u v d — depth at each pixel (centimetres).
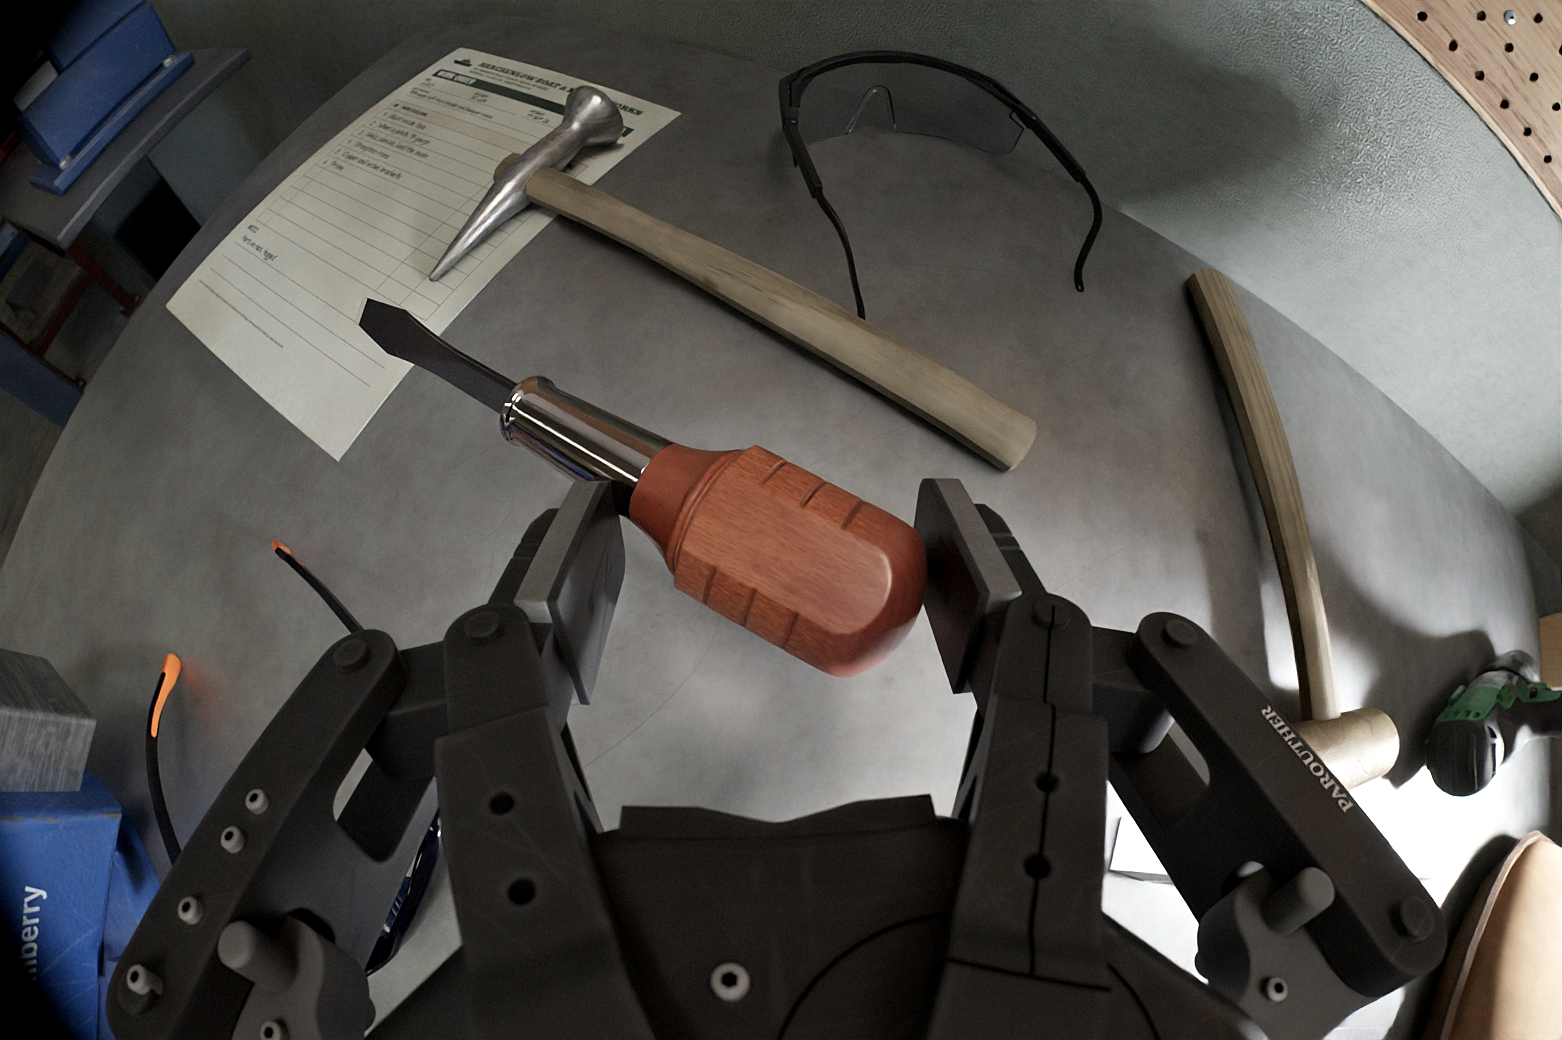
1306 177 28.4
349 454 20.6
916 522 11.8
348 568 19.2
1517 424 33.8
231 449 19.0
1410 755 27.6
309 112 44.3
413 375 22.3
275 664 17.2
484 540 21.0
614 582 10.6
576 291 25.3
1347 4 17.8
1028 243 32.6
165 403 18.5
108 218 23.8
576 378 24.0
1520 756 30.9
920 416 26.1
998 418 25.1
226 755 15.3
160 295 19.8
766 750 20.9
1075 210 35.0
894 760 21.8
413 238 24.4
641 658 21.0
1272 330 36.4
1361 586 30.6
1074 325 31.1
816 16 30.7
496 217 24.5
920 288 29.5
